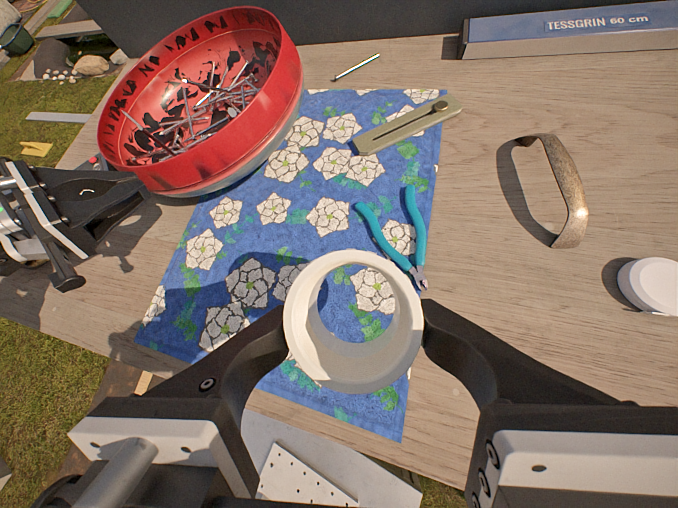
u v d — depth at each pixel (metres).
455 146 0.279
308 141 0.322
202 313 0.263
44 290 0.326
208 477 0.057
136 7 0.405
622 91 0.262
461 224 0.245
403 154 0.285
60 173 0.201
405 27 0.350
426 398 0.200
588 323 0.196
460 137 0.282
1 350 1.339
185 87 0.379
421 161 0.277
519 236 0.230
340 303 0.238
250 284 0.264
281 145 0.329
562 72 0.286
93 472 0.061
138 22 0.429
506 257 0.226
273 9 0.364
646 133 0.241
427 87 0.319
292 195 0.296
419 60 0.339
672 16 0.258
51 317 0.307
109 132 0.303
